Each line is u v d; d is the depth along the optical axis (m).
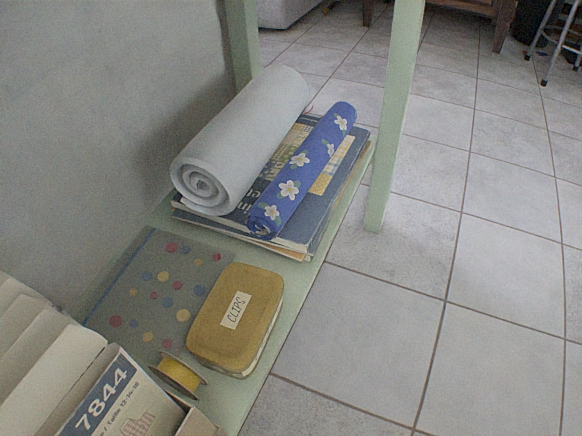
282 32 1.595
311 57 1.397
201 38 0.570
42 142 0.373
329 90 1.213
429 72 1.295
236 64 0.640
